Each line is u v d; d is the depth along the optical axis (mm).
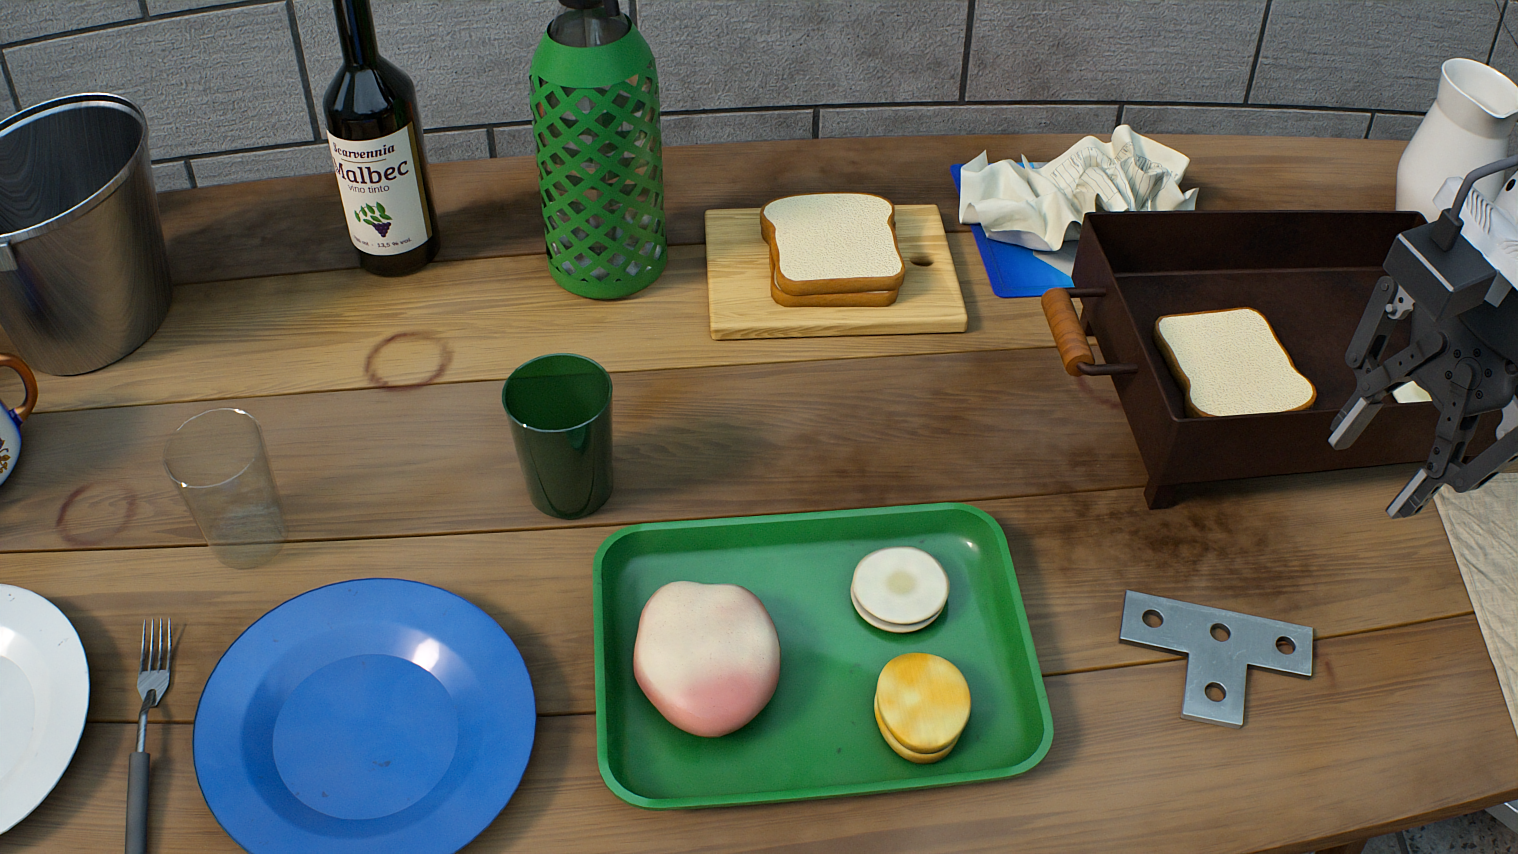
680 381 979
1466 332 628
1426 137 1048
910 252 1056
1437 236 538
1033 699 760
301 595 818
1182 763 746
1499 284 564
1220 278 994
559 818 732
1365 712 761
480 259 1082
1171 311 966
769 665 765
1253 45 1600
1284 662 785
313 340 1017
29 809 698
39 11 1412
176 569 856
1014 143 1196
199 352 1010
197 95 1541
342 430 948
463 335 1017
